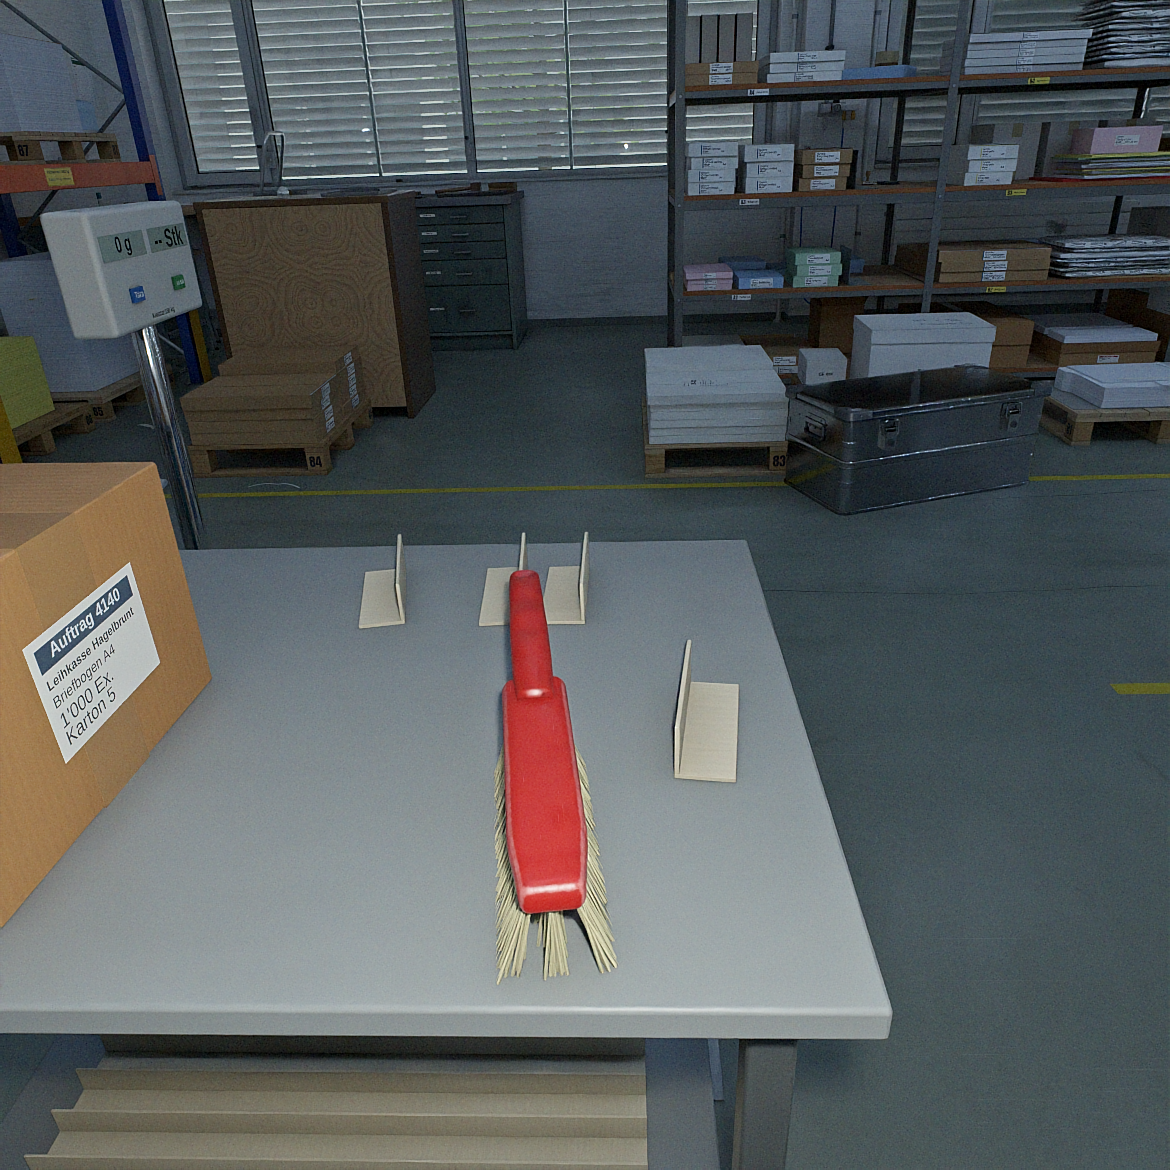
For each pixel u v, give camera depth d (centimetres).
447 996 38.3
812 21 534.9
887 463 293.4
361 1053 97.8
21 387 389.8
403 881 44.5
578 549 80.8
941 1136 111.6
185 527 136.0
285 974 39.7
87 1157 85.4
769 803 48.8
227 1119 89.2
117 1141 89.9
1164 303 438.2
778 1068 43.2
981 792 169.8
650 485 330.3
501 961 39.3
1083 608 233.8
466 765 52.8
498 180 592.6
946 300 618.1
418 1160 84.0
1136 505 296.5
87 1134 90.7
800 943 40.2
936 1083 117.9
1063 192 402.5
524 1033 38.2
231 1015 38.3
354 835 47.6
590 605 70.8
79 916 43.2
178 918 42.8
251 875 45.2
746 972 38.9
